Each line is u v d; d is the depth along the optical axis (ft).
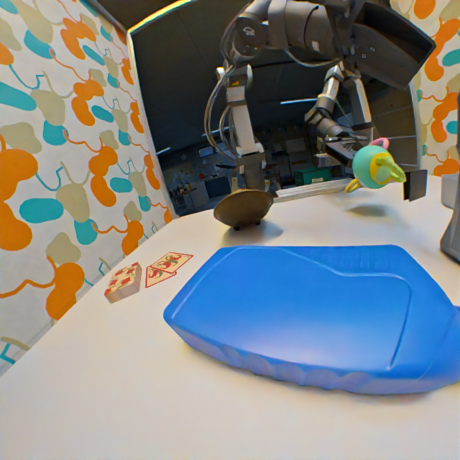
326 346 0.183
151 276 0.855
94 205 1.014
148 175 1.798
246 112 1.349
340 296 0.252
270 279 0.355
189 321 0.300
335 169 16.471
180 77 5.547
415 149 5.340
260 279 0.364
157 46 3.078
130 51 1.185
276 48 0.436
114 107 1.179
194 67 5.067
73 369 0.280
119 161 1.321
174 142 17.465
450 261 0.300
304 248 0.433
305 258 0.387
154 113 8.417
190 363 0.346
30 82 0.348
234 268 0.431
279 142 20.602
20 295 0.366
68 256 0.730
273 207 1.533
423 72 0.758
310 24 0.266
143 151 1.721
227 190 22.329
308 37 0.315
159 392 0.259
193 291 0.381
